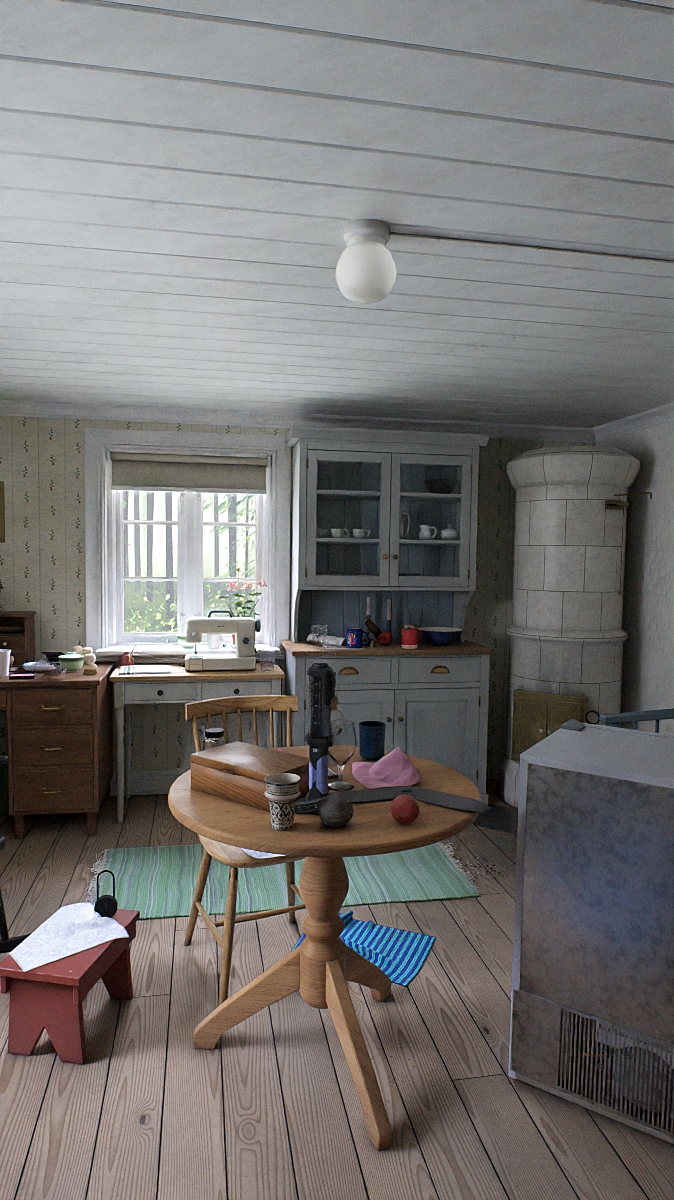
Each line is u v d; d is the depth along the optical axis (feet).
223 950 6.880
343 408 12.442
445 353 9.020
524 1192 4.917
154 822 11.732
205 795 5.815
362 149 4.533
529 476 12.259
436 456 12.579
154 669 12.000
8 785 10.818
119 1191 4.879
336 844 4.857
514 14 3.367
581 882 5.557
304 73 3.810
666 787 5.183
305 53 3.657
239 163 4.703
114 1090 5.817
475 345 8.672
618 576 12.230
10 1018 6.196
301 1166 5.110
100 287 6.935
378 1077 6.012
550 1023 5.741
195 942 8.094
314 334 8.331
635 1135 5.419
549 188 4.961
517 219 5.425
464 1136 5.402
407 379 10.367
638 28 3.439
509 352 8.931
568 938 5.634
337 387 10.913
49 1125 5.445
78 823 11.632
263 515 13.480
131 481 12.878
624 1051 5.426
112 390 11.311
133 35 3.540
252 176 4.882
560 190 4.985
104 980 7.039
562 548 12.032
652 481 12.411
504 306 7.307
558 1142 5.350
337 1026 5.842
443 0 3.289
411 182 4.913
